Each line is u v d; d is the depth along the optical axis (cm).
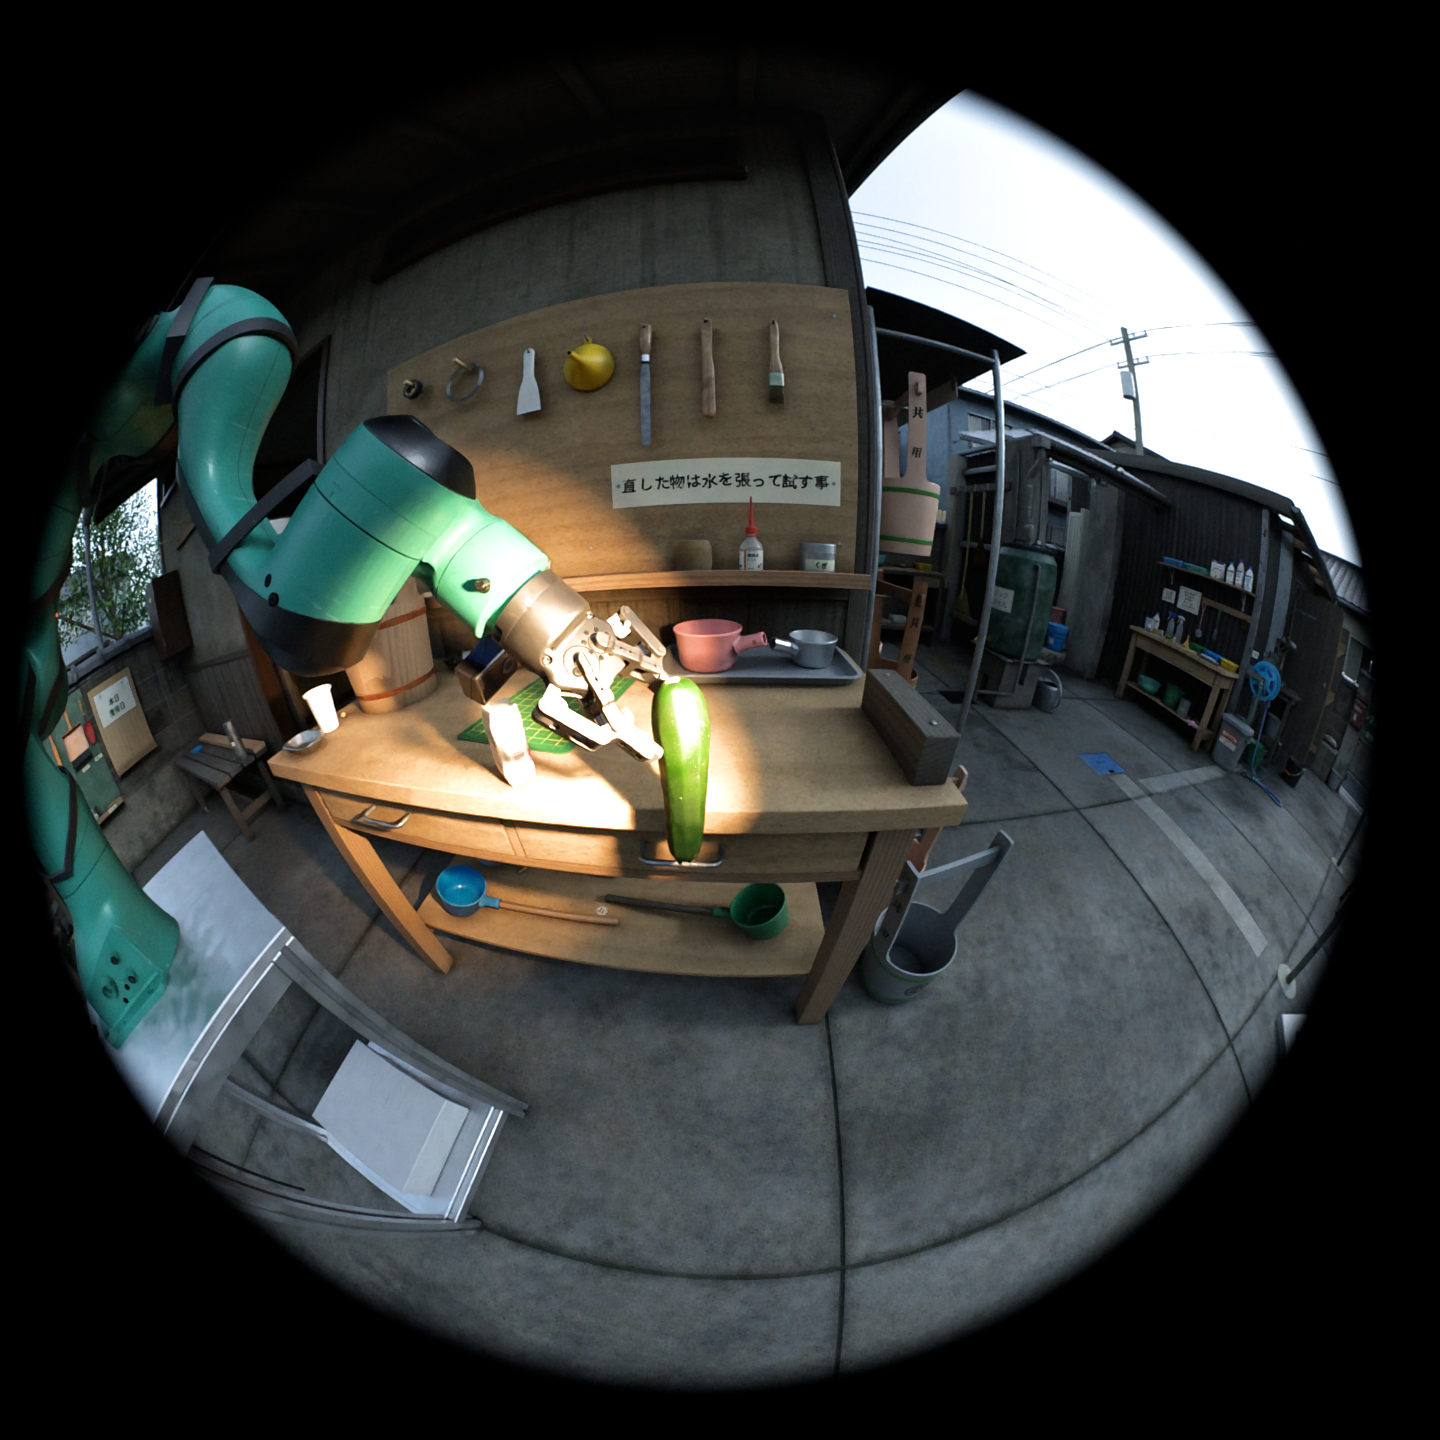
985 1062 55.8
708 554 73.9
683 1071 68.4
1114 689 264.5
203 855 23.7
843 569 79.8
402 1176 21.9
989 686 239.1
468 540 23.7
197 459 7.3
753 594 87.0
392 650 62.4
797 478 71.7
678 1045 74.7
